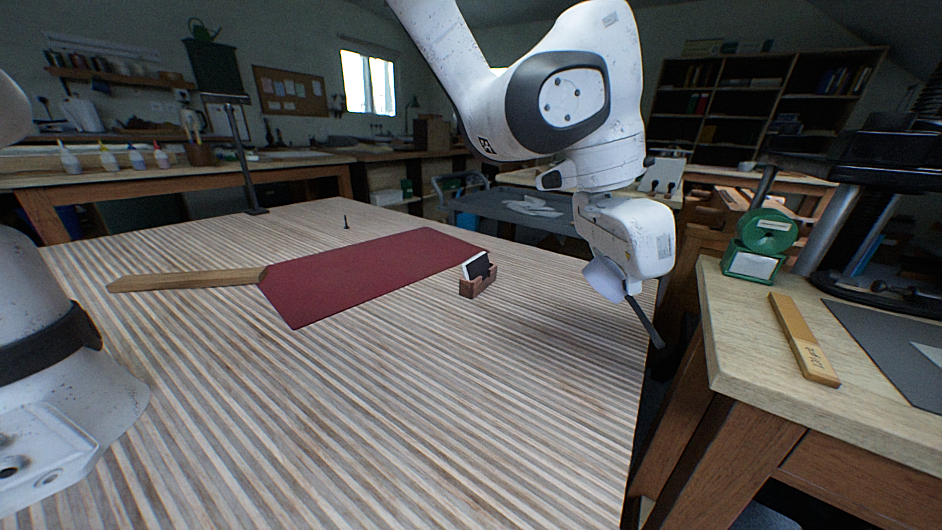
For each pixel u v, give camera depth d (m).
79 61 2.328
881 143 0.493
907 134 0.477
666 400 0.726
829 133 2.988
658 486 0.785
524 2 3.696
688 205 1.820
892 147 0.489
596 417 0.379
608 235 0.371
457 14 0.325
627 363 0.472
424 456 0.324
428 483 0.300
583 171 0.345
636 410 0.392
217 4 2.980
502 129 0.294
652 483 0.792
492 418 0.370
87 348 0.311
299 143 3.972
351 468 0.309
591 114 0.280
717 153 3.731
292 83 3.702
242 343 0.468
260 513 0.270
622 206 0.339
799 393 0.300
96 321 0.497
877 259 3.137
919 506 0.303
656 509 0.535
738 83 3.212
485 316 0.568
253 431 0.339
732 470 0.392
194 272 0.623
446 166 3.131
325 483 0.295
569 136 0.284
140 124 2.441
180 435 0.331
